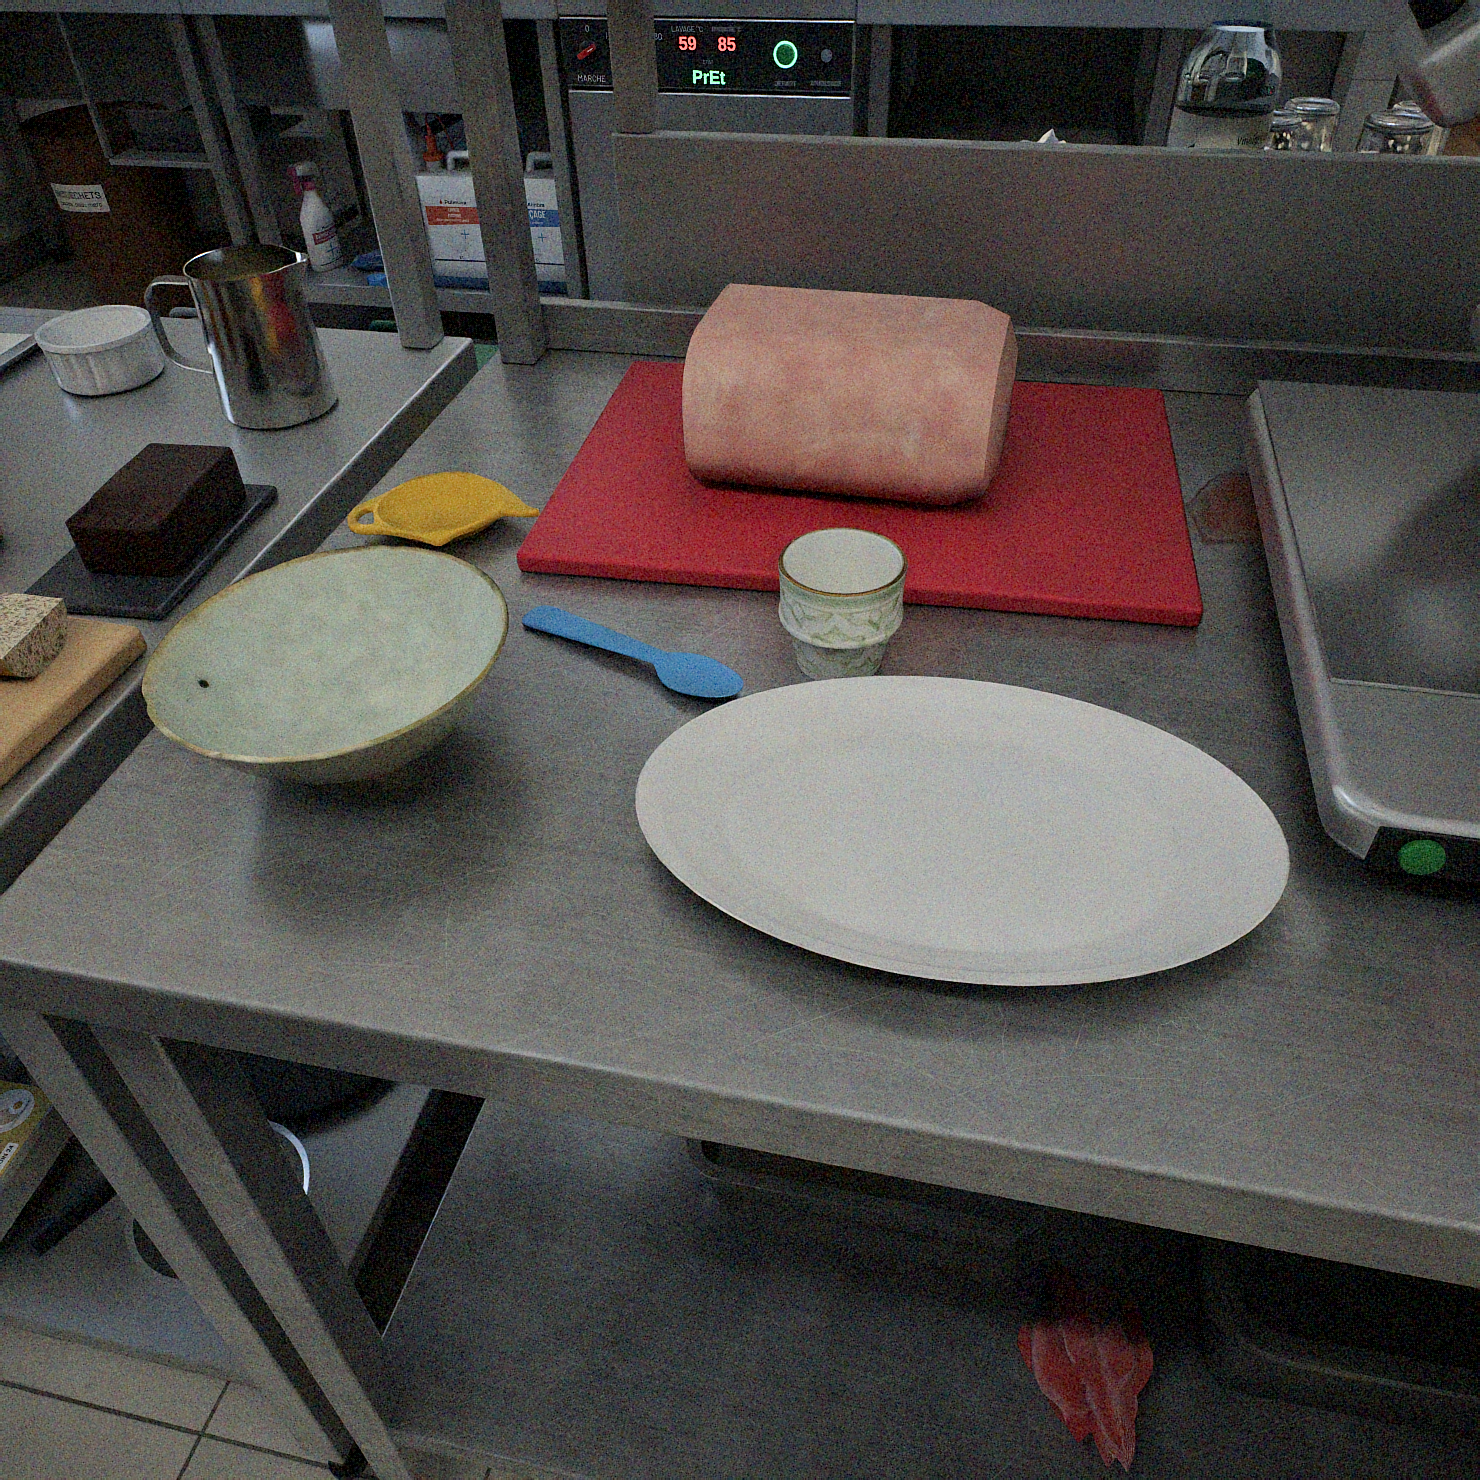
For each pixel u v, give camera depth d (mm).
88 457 898
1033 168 905
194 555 773
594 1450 955
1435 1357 988
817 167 939
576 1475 942
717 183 963
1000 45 2999
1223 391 928
